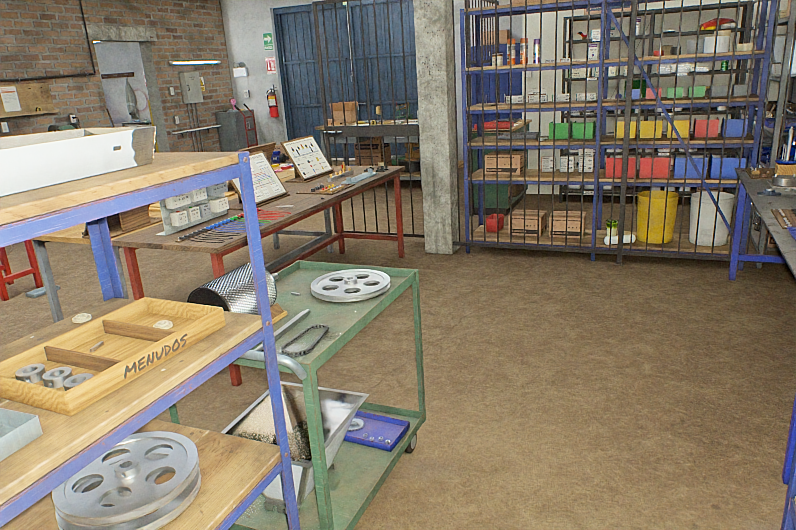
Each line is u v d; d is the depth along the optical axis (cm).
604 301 400.6
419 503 225.9
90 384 105.6
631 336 348.6
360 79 1058.9
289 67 1105.4
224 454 150.8
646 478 231.5
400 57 1017.7
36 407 106.5
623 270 455.8
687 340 339.5
